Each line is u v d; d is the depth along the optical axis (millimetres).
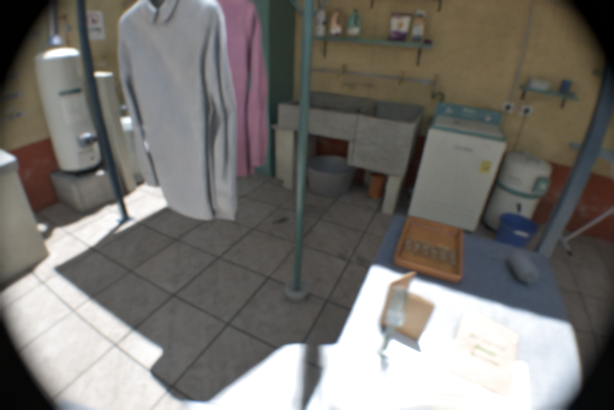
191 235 2178
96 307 1507
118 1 2444
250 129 978
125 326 1423
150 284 1706
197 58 752
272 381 94
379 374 513
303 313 1598
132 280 1720
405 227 914
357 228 2387
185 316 1523
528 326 612
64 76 1921
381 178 2775
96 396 1079
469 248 879
